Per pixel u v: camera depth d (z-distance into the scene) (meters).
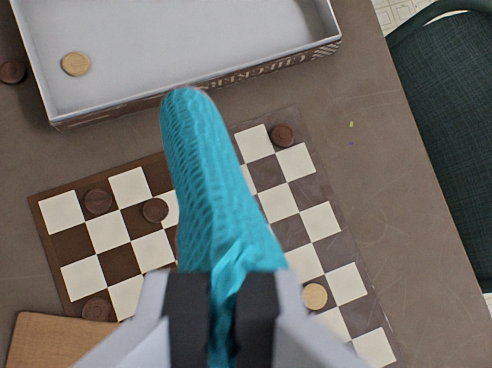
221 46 0.596
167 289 0.095
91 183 0.554
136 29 0.590
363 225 0.578
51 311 0.529
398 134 0.602
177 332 0.090
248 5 0.609
